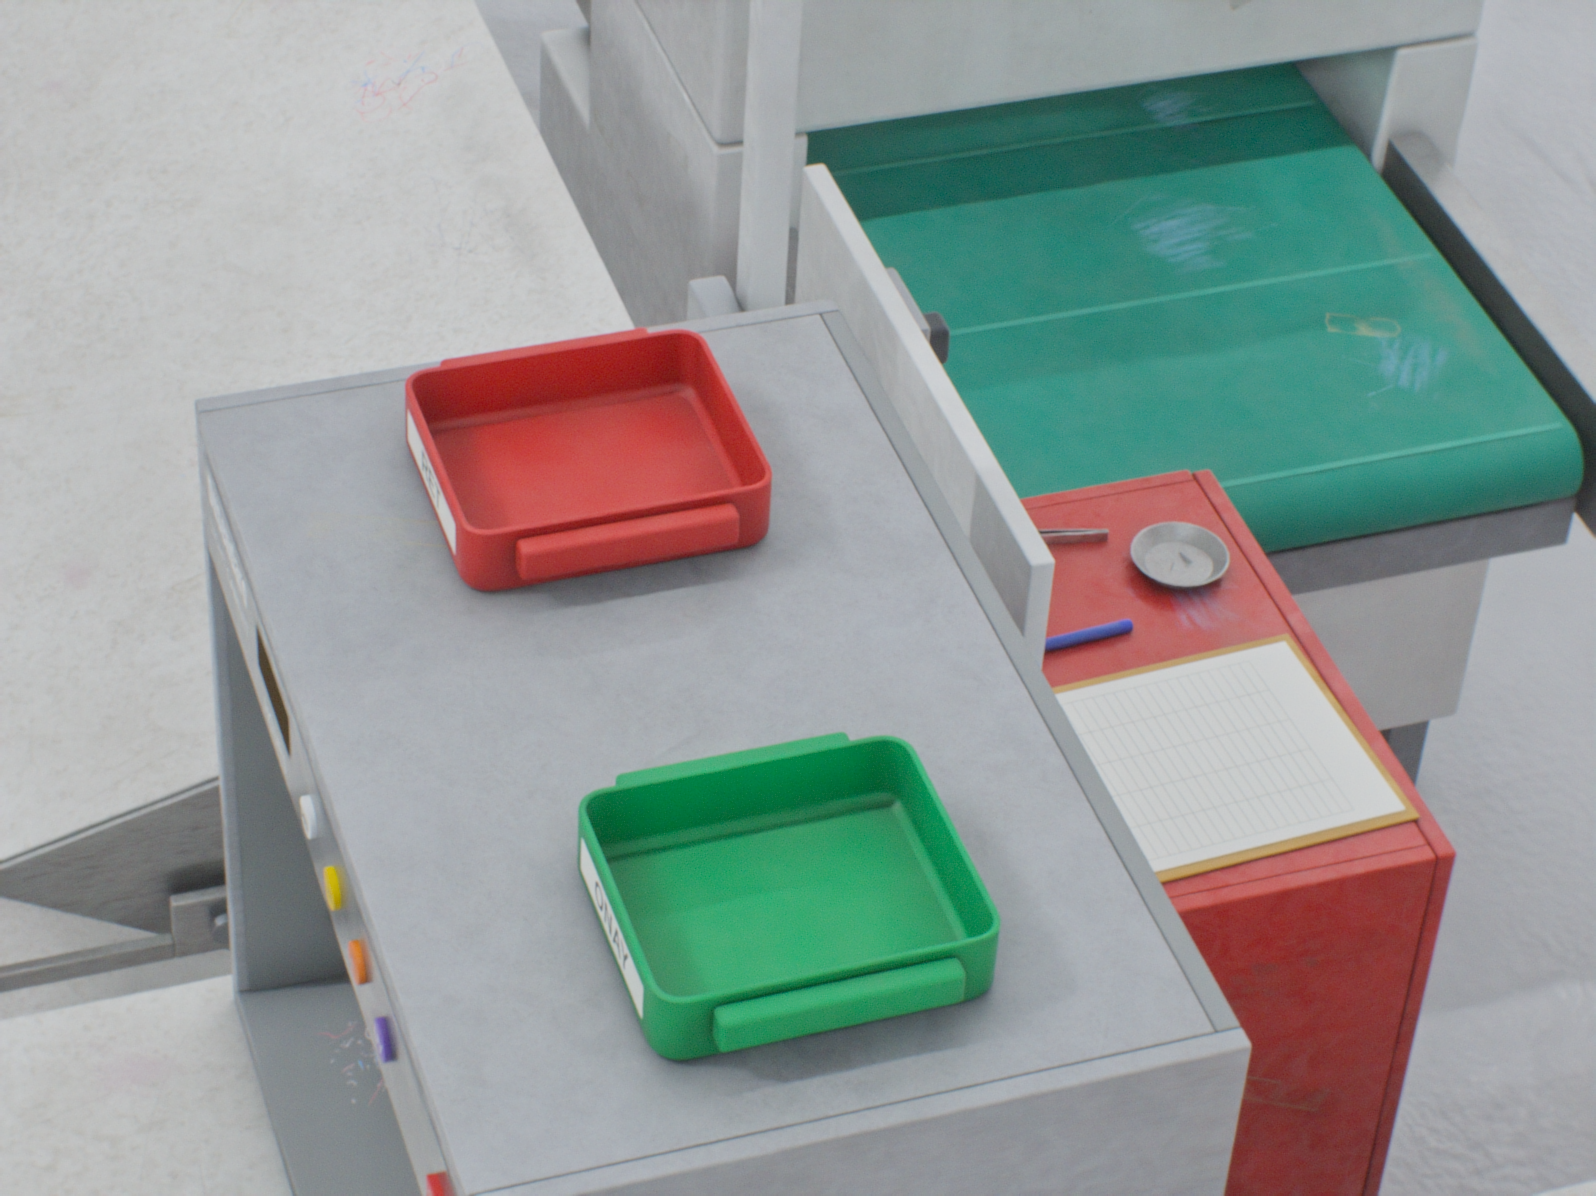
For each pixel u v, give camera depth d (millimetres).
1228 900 2928
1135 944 2131
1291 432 3638
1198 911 2923
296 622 2306
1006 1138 2060
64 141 3546
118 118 3553
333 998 2809
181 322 3321
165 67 3595
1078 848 2187
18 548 3157
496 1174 1984
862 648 2311
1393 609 4122
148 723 2980
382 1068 2171
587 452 2437
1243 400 3672
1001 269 3819
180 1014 2817
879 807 2200
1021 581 2653
